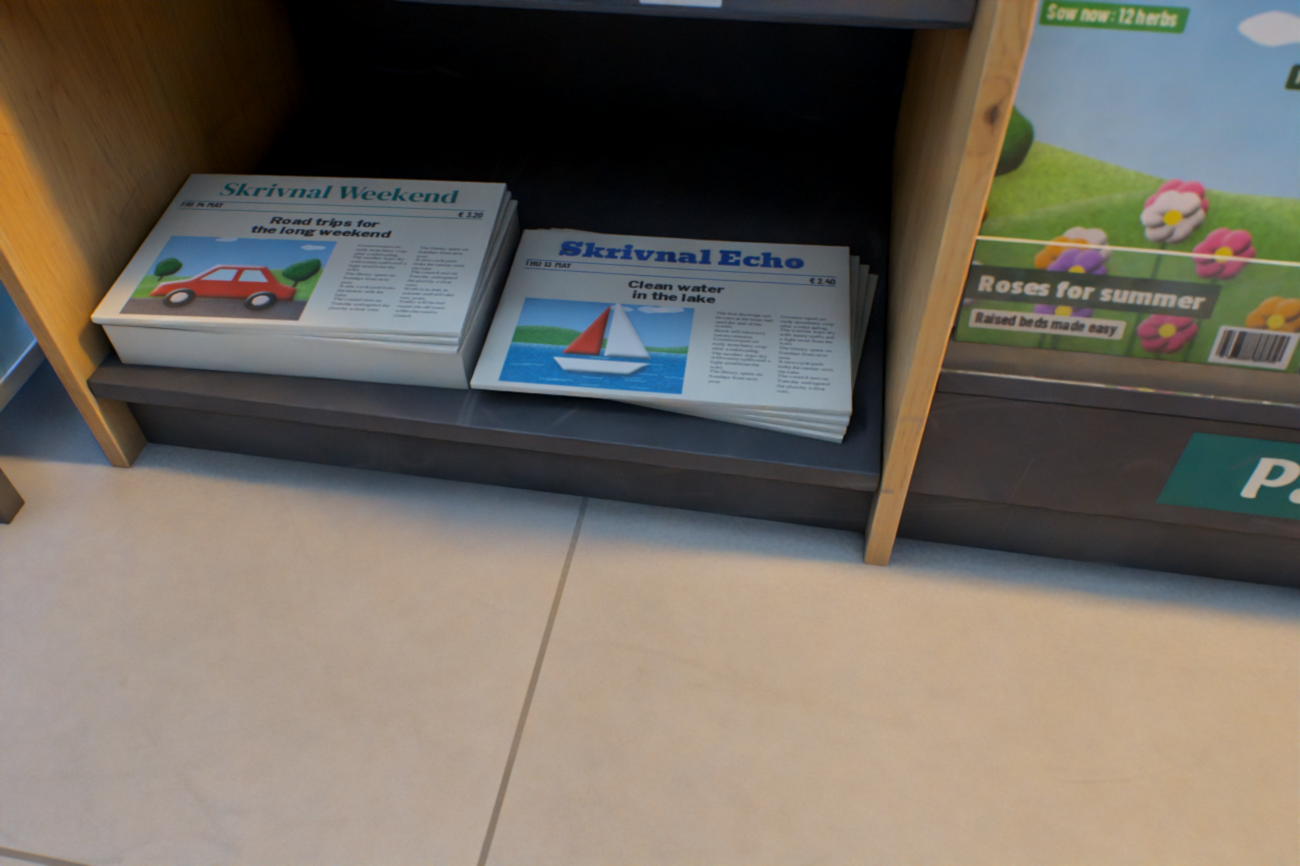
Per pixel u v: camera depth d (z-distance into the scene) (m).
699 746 0.680
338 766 0.678
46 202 0.738
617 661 0.726
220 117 0.941
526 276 0.844
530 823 0.648
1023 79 0.571
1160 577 0.764
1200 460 0.652
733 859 0.629
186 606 0.770
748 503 0.799
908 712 0.694
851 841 0.635
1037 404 0.643
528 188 0.973
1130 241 0.611
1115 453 0.661
